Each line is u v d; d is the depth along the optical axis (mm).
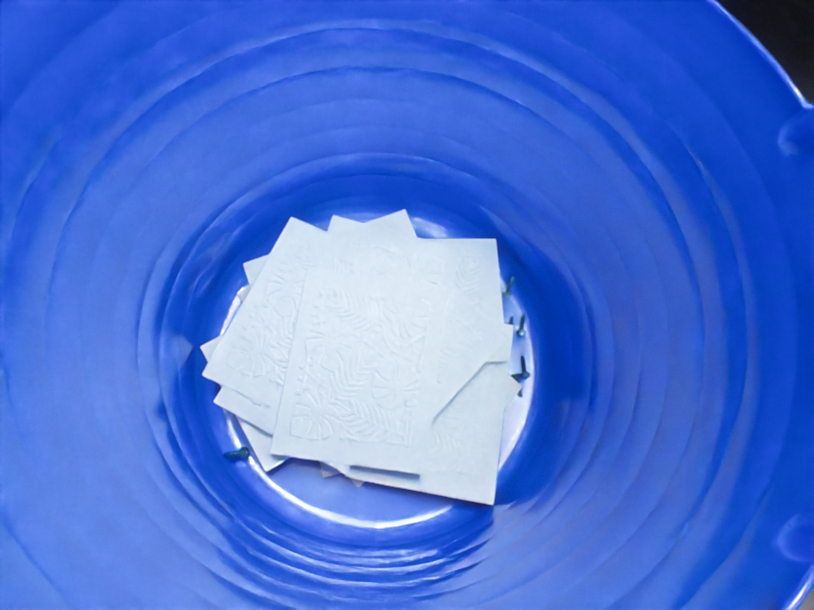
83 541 170
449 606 223
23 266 208
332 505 364
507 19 276
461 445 363
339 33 291
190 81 269
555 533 257
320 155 374
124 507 208
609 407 306
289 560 270
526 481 346
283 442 341
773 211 213
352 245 389
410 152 383
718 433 211
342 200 427
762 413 194
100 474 210
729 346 228
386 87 330
